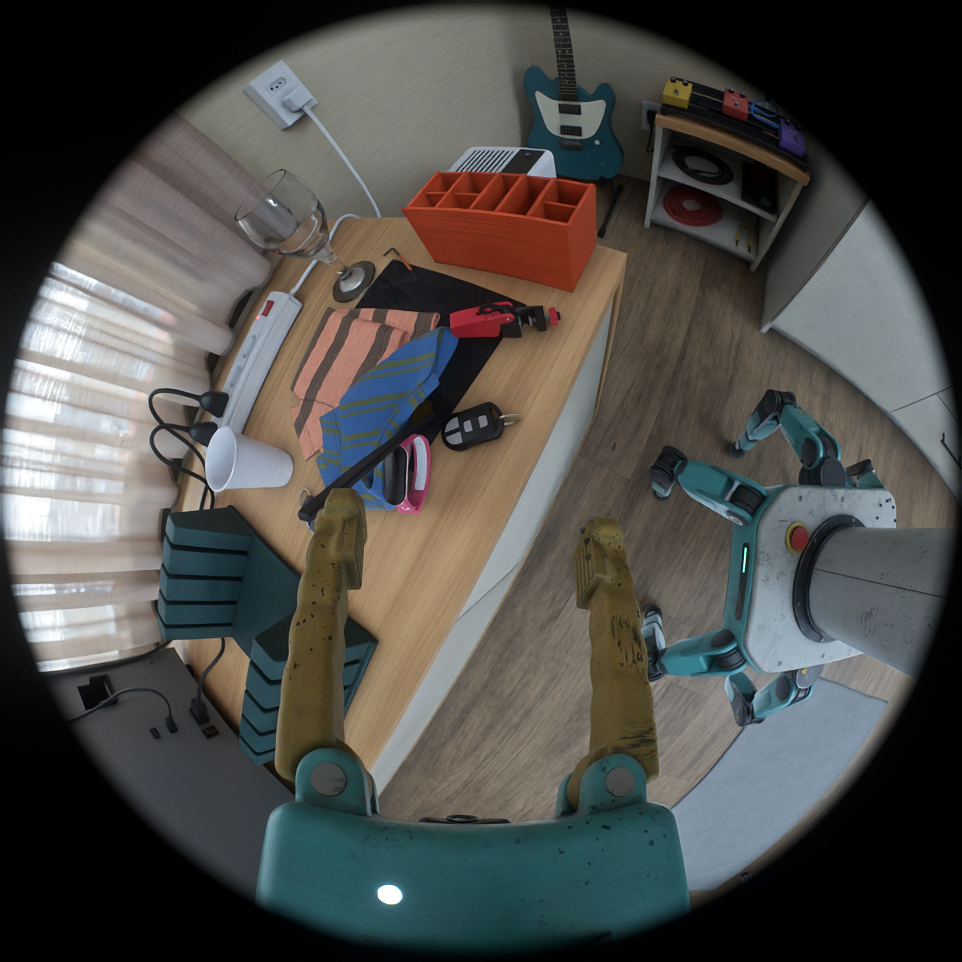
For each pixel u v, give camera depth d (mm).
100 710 175
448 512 291
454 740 843
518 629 832
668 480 524
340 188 435
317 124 275
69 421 173
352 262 367
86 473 224
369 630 304
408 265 331
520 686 811
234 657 370
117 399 260
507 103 570
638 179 839
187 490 437
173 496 360
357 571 129
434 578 289
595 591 136
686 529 735
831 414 609
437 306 317
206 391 356
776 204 467
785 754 509
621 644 102
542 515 703
